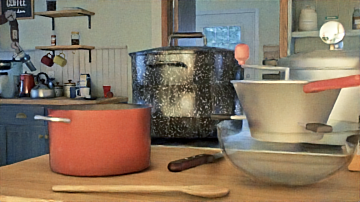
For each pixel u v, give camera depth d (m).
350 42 3.475
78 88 3.995
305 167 0.960
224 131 1.298
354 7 3.316
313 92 0.721
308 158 1.064
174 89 1.260
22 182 0.836
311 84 0.698
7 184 0.821
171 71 1.259
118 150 0.879
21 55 3.928
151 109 1.057
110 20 4.167
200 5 6.966
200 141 1.317
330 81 0.639
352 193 0.748
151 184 0.816
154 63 1.223
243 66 0.809
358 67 1.122
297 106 0.745
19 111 3.857
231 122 1.314
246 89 0.780
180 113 1.262
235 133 1.338
